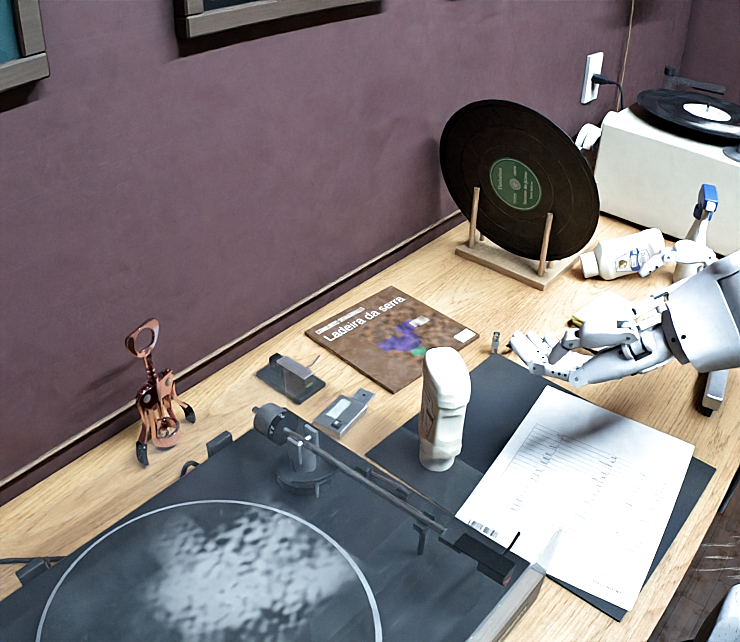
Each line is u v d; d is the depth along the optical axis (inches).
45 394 28.14
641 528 27.73
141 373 32.27
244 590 19.32
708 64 78.11
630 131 47.32
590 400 34.83
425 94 40.91
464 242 47.29
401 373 36.18
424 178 44.63
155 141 27.57
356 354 37.45
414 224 45.96
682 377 36.32
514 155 40.30
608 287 43.89
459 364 28.10
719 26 74.70
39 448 28.91
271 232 35.52
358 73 35.52
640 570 25.93
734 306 20.77
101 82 24.37
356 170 38.85
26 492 28.94
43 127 23.26
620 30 60.72
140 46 24.99
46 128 23.38
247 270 35.28
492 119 39.57
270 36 29.86
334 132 36.06
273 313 38.32
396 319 40.18
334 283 40.62
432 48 39.52
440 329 39.42
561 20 50.65
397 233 44.80
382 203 42.14
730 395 35.01
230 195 32.22
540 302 42.30
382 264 44.90
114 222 27.64
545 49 50.46
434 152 44.29
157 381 29.43
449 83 42.39
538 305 42.02
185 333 33.58
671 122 49.41
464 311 41.38
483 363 37.12
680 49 78.23
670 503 28.80
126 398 32.10
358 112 36.87
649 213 49.37
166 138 27.95
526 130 38.38
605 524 28.00
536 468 30.79
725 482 29.85
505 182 42.30
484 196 44.43
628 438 32.29
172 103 27.40
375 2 34.10
